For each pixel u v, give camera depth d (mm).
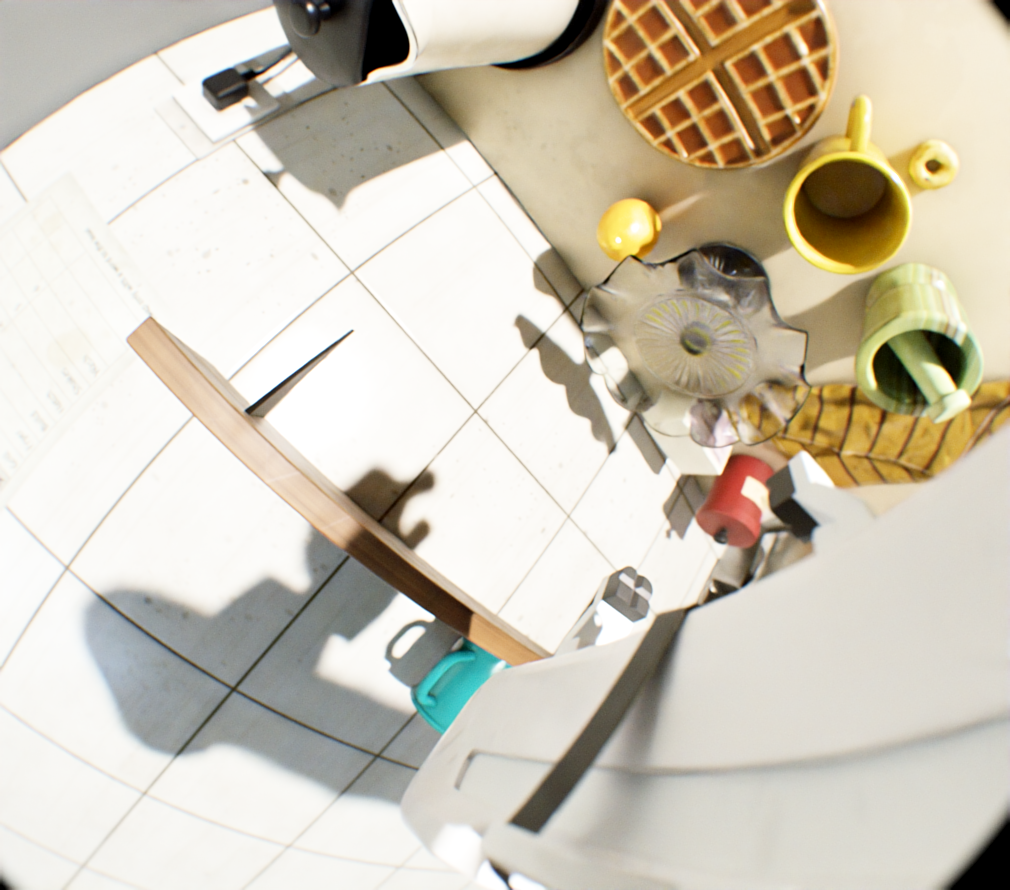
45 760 170
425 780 99
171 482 271
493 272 430
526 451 452
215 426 157
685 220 322
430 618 391
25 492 201
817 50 126
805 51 131
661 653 69
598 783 58
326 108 326
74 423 227
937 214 151
